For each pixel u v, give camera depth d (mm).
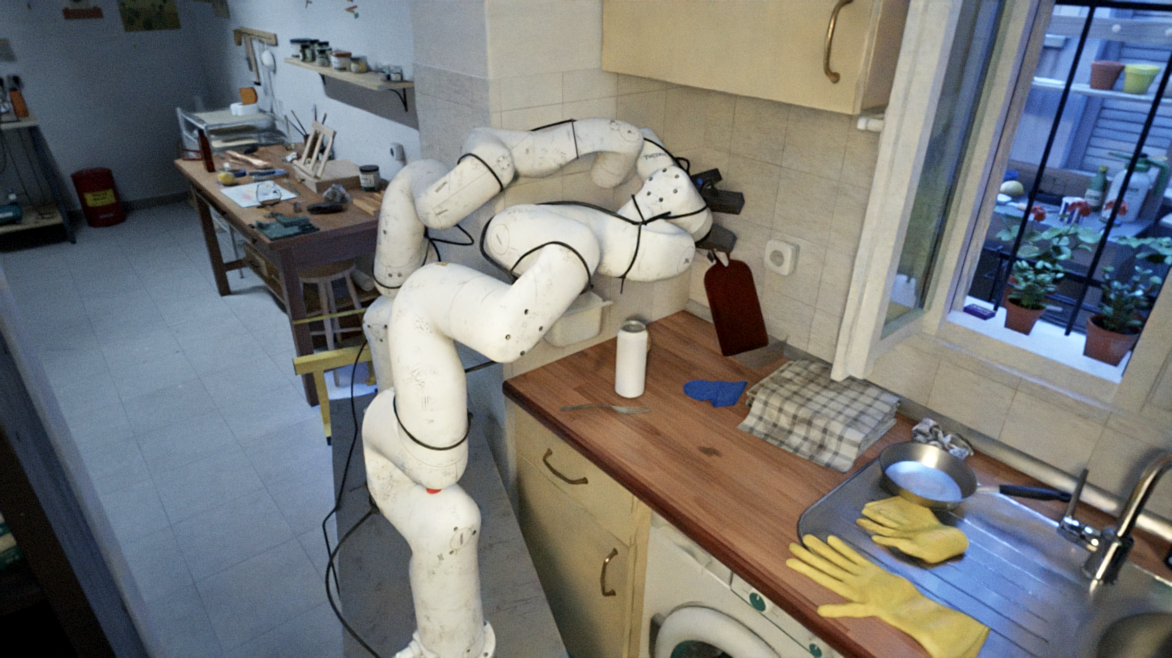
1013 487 1193
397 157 3045
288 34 3732
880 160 1021
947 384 1405
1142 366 1148
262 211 2944
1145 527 1180
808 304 1615
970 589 1064
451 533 861
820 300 1585
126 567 1408
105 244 4768
